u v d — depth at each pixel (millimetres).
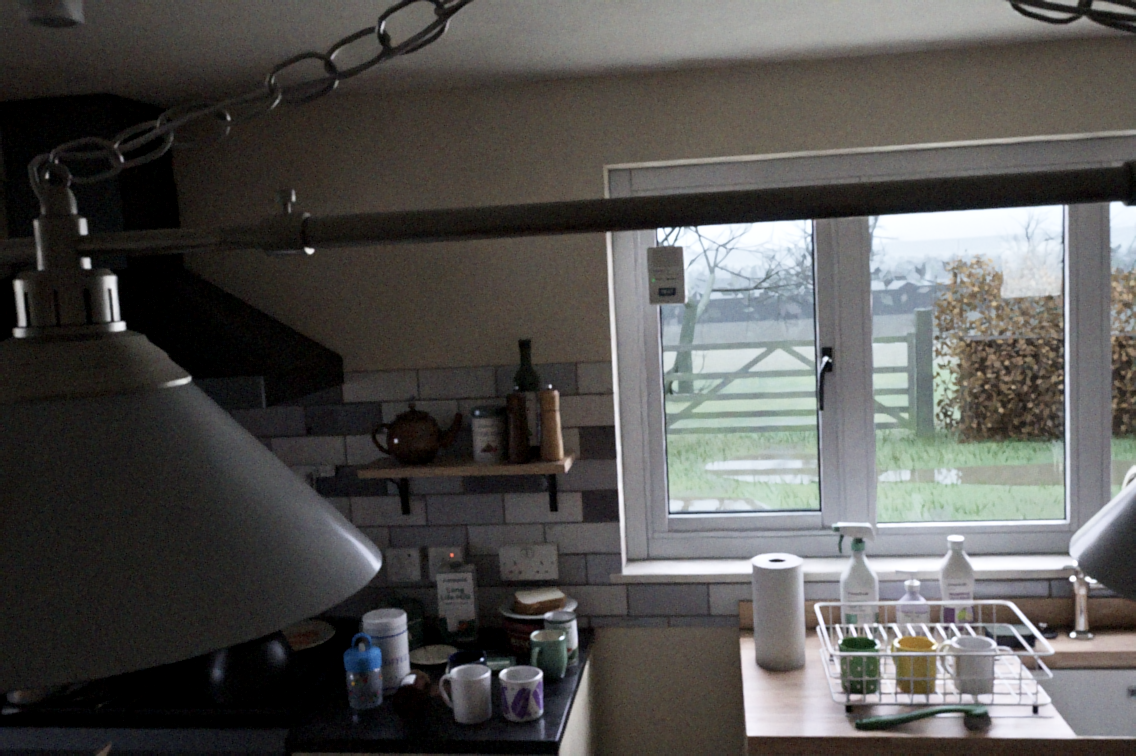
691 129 2508
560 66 2382
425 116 2589
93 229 2443
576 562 2648
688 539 2728
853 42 2287
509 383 2623
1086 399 2563
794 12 1986
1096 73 2378
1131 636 2412
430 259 2624
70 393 502
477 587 2690
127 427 505
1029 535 2614
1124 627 2471
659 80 2506
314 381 2477
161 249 536
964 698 2122
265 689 2219
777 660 2319
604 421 2601
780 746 2000
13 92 2354
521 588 2673
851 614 2465
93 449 490
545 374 2609
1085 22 2207
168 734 2168
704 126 2504
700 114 2502
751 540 2707
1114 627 2474
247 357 2261
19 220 2465
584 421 2608
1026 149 2522
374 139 2611
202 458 518
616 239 2673
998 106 2413
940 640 2449
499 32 2023
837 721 2046
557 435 2488
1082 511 2592
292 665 2281
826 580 2567
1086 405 2565
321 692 2324
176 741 2159
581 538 2639
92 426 497
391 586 2719
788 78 2467
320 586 511
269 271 2682
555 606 2518
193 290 2545
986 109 2417
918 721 2028
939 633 2495
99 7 1706
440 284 2627
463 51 2174
